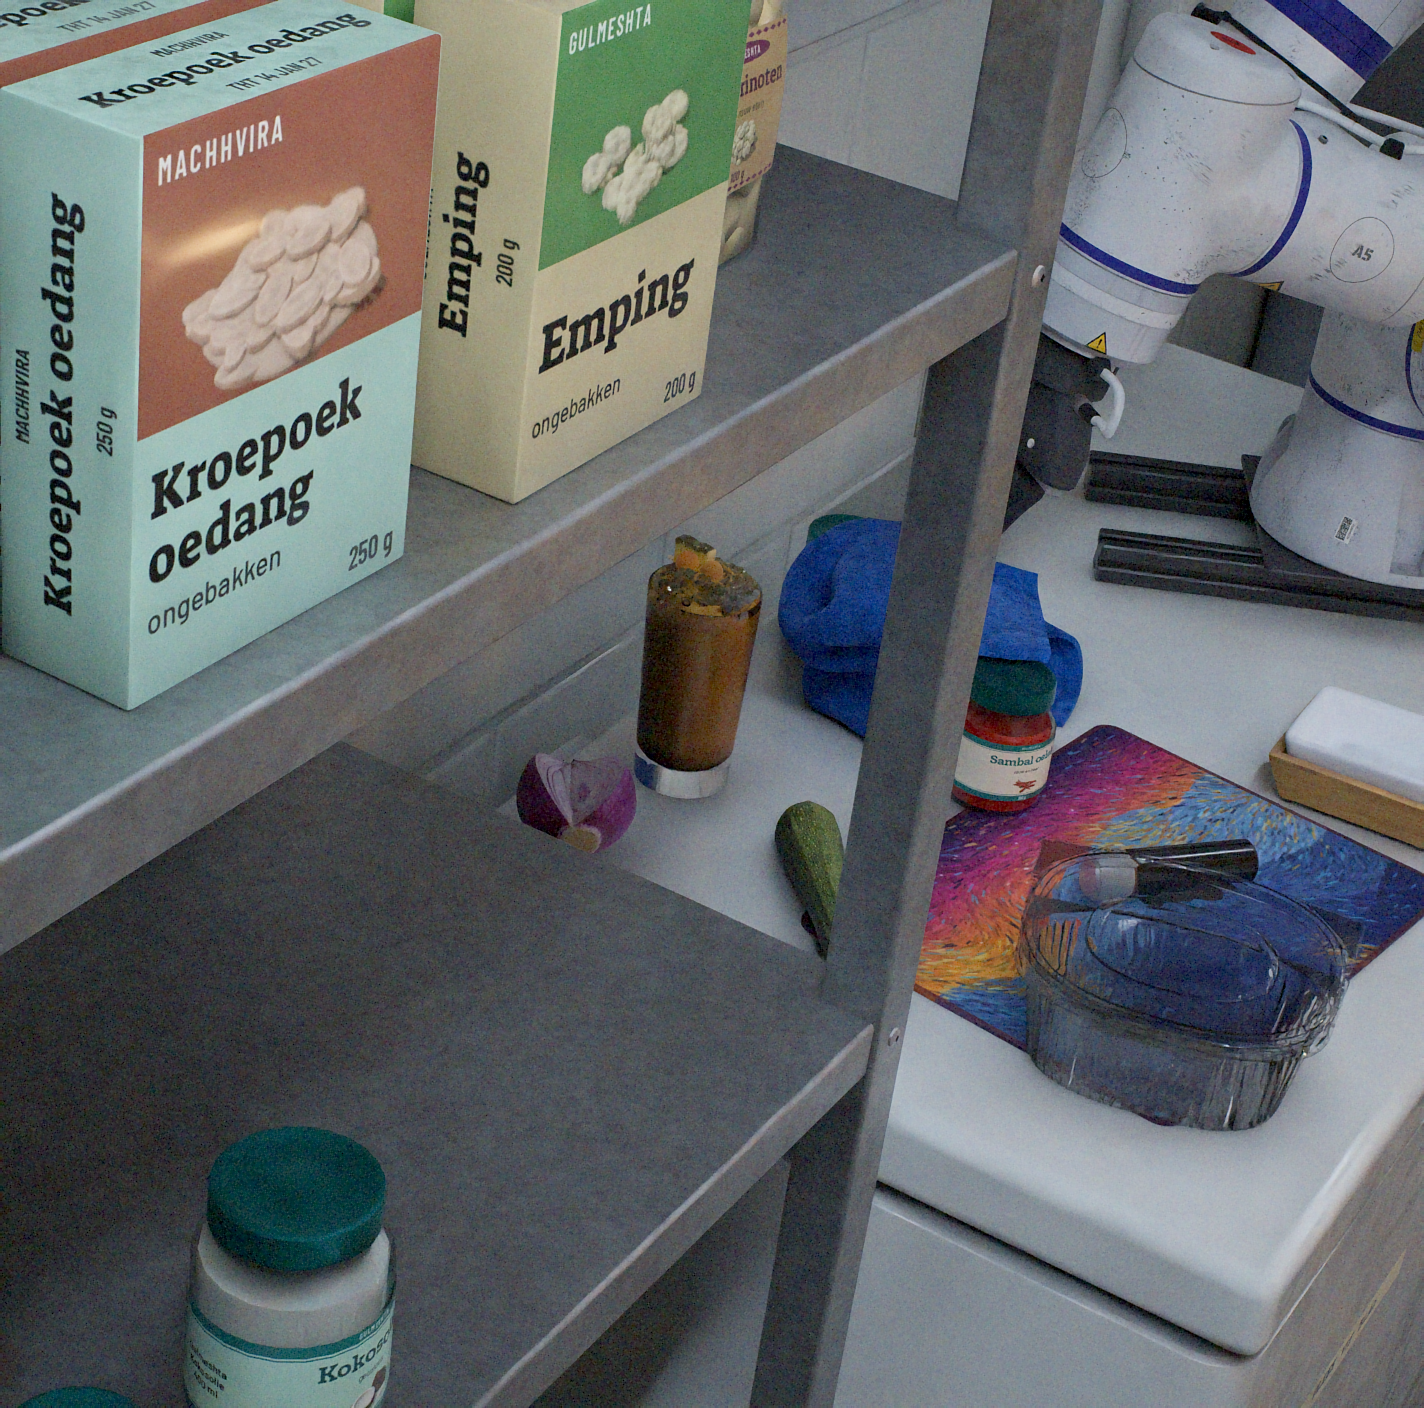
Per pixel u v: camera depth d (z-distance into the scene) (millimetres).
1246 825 1871
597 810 1711
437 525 945
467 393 953
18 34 796
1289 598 2136
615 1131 1323
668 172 969
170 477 803
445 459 970
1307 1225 1545
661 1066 1367
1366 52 1878
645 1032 1388
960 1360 1629
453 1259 1239
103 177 752
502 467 958
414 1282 1224
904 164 2226
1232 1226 1534
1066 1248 1557
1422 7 1883
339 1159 1101
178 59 793
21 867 769
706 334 1037
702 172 990
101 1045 1333
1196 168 1718
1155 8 2489
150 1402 1149
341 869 1474
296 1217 1071
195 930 1416
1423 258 1798
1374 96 2976
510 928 1447
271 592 867
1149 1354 1555
